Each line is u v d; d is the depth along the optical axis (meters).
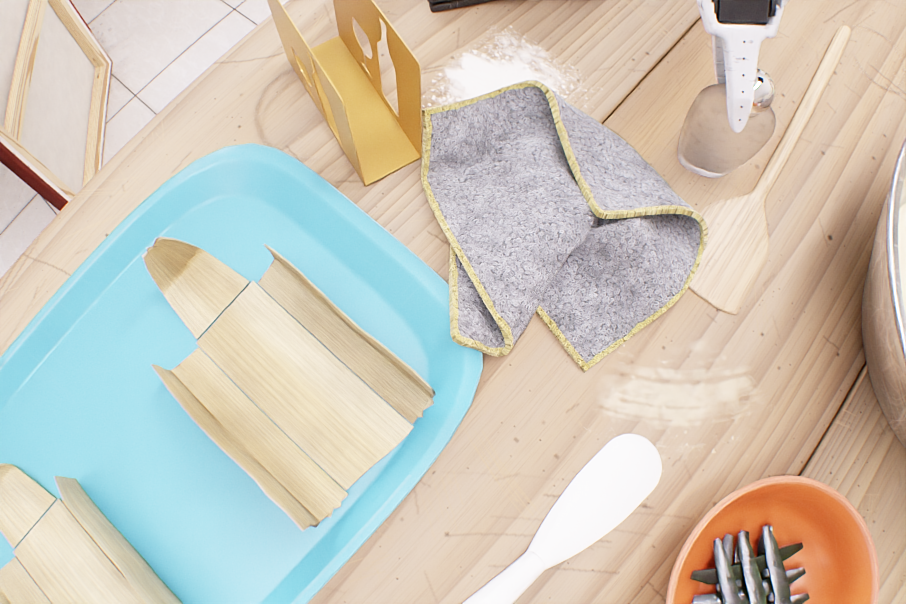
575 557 0.383
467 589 0.379
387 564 0.384
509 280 0.397
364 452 0.393
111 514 0.389
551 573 0.380
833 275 0.428
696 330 0.419
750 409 0.404
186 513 0.389
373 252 0.421
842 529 0.337
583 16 0.489
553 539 0.379
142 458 0.399
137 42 1.570
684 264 0.417
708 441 0.400
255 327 0.417
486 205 0.422
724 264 0.426
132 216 0.428
